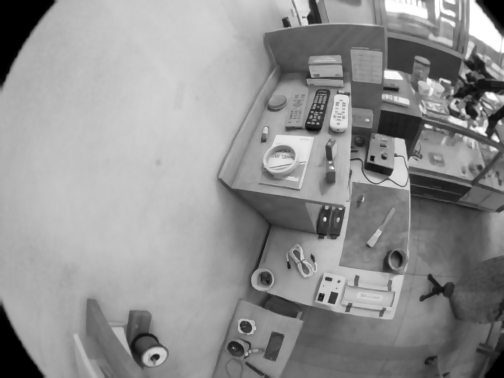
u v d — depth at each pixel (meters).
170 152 0.301
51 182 0.107
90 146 0.159
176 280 0.344
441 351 0.507
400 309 0.923
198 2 0.221
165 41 0.211
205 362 0.439
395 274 0.505
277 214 0.595
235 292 0.592
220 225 0.476
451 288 0.605
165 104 0.265
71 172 0.137
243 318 0.578
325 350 0.997
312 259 0.644
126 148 0.218
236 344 0.502
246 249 0.626
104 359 0.091
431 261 0.962
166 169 0.300
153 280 0.286
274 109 0.534
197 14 0.238
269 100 0.537
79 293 0.136
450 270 0.832
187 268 0.375
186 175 0.348
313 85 0.532
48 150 0.095
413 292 0.934
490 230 0.680
